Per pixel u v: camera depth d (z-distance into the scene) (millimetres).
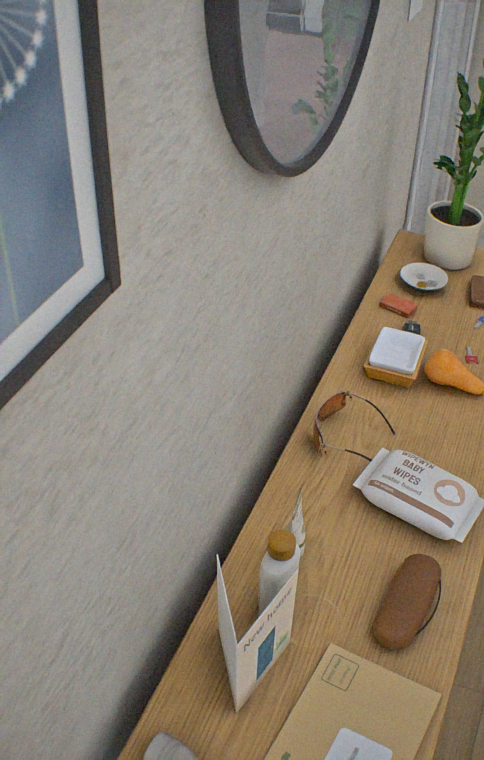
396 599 1004
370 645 991
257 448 1243
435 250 1681
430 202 3072
